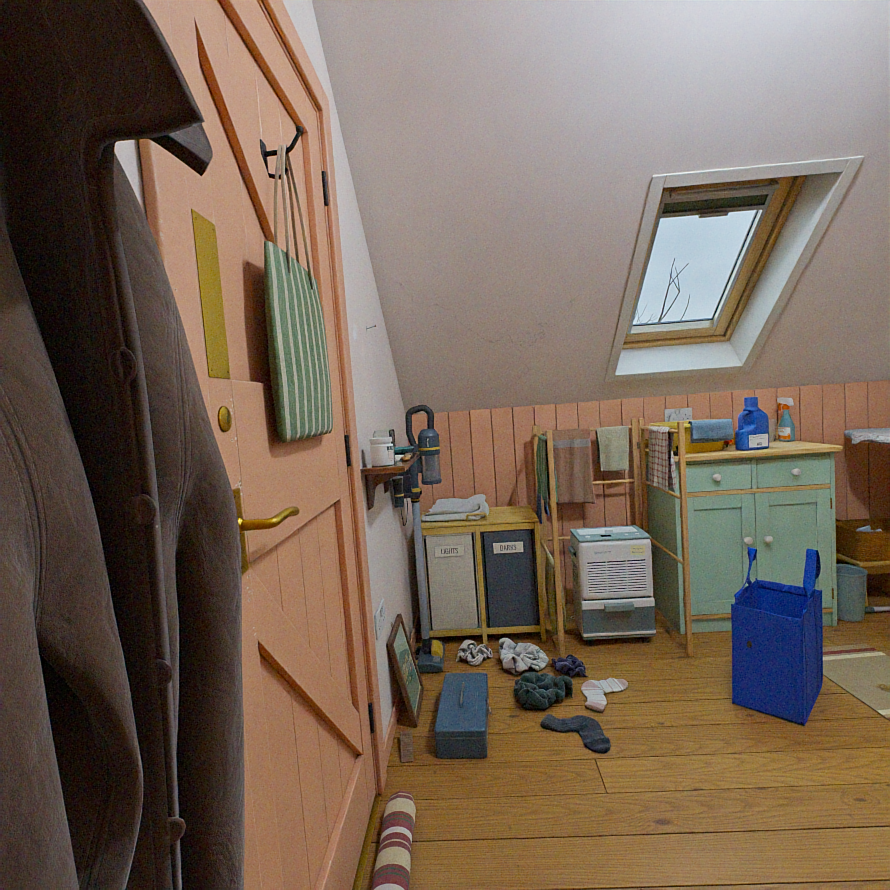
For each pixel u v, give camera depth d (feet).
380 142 5.776
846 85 5.426
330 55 5.115
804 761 5.228
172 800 1.197
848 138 5.853
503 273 7.182
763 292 7.941
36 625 0.909
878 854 4.144
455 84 5.342
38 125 1.002
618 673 7.150
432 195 6.274
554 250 6.914
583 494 9.187
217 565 1.400
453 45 5.074
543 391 9.147
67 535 0.945
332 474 4.407
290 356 3.181
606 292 7.479
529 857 4.364
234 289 2.903
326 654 4.108
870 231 6.793
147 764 1.164
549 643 8.180
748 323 8.423
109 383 1.045
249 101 3.308
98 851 1.053
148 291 1.301
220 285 2.583
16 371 0.865
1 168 0.992
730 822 4.562
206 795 1.377
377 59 5.151
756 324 8.194
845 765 5.130
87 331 1.046
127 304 1.027
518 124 5.662
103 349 1.035
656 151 5.923
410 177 6.095
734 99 5.511
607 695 6.644
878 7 4.904
